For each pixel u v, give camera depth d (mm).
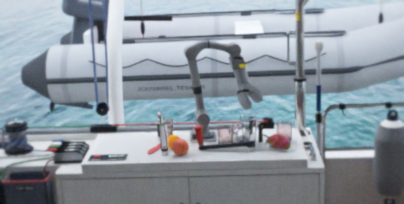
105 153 3365
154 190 3252
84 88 4597
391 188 3588
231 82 4537
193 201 3258
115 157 3289
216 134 3575
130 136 3606
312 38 4577
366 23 5392
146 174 3231
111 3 4059
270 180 3210
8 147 3554
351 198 3860
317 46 3406
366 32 4602
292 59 4486
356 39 4535
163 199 3262
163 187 3245
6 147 3571
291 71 4477
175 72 4531
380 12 5111
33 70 4653
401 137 3518
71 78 4564
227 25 5626
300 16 3468
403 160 3549
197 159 3230
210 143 3441
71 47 4678
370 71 4516
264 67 4496
